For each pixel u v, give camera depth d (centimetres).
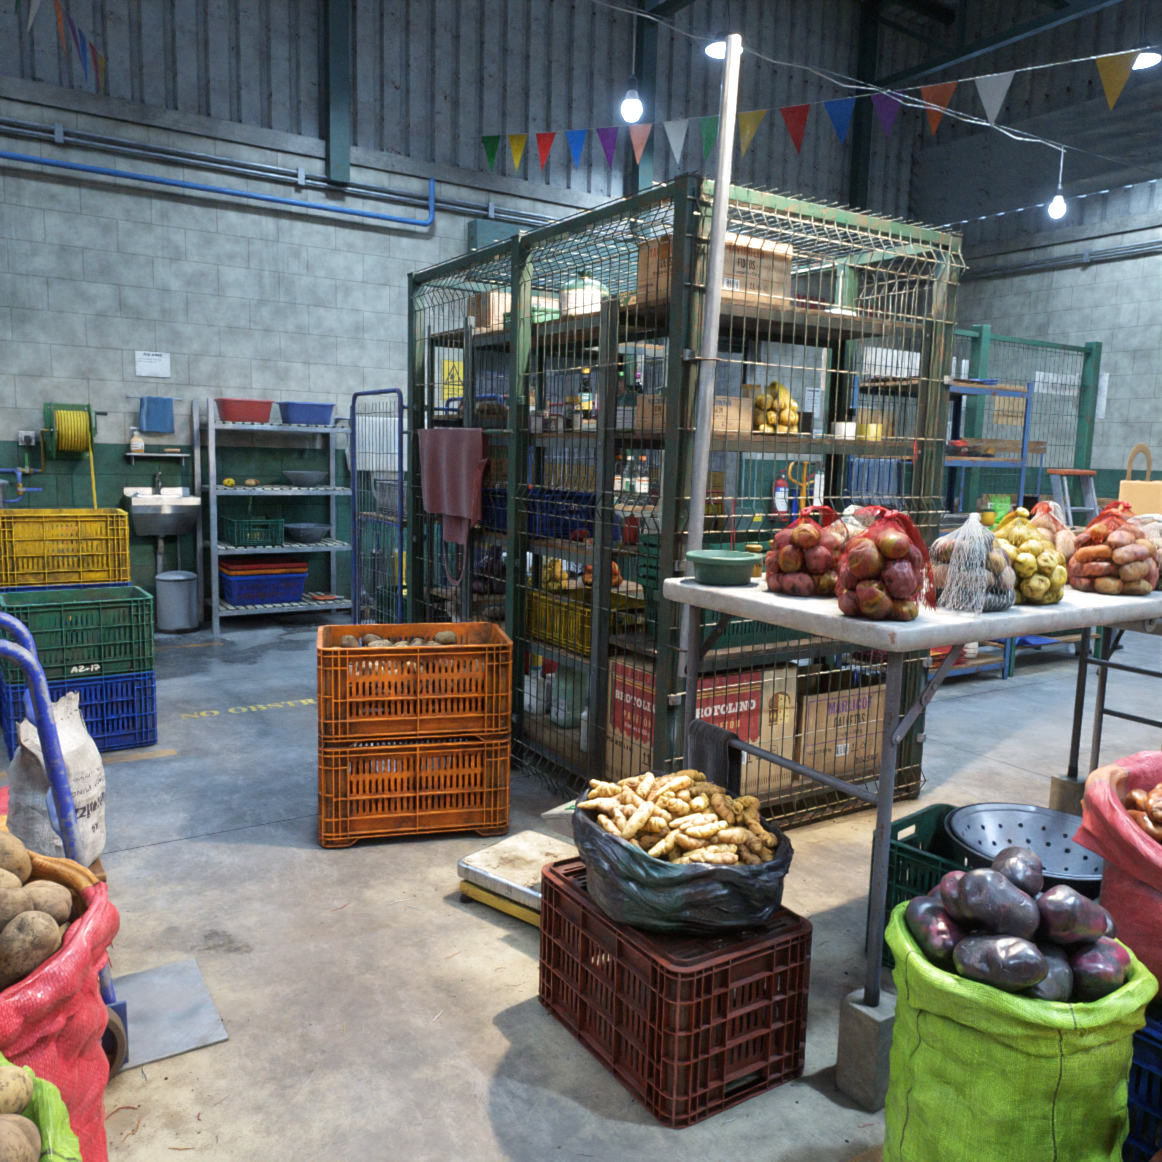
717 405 297.8
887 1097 156.9
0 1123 59.9
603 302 303.6
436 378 730.9
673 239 269.9
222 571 645.8
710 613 300.2
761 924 182.7
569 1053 198.3
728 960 177.8
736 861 178.3
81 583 412.4
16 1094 65.1
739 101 867.9
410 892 267.7
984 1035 136.5
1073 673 570.8
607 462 315.5
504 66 742.2
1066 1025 130.0
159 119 607.1
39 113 574.5
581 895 201.5
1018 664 591.9
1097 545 228.2
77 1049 104.0
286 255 660.6
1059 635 593.7
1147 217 795.1
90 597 400.3
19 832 216.8
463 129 728.2
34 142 574.9
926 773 381.4
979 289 930.4
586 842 186.7
